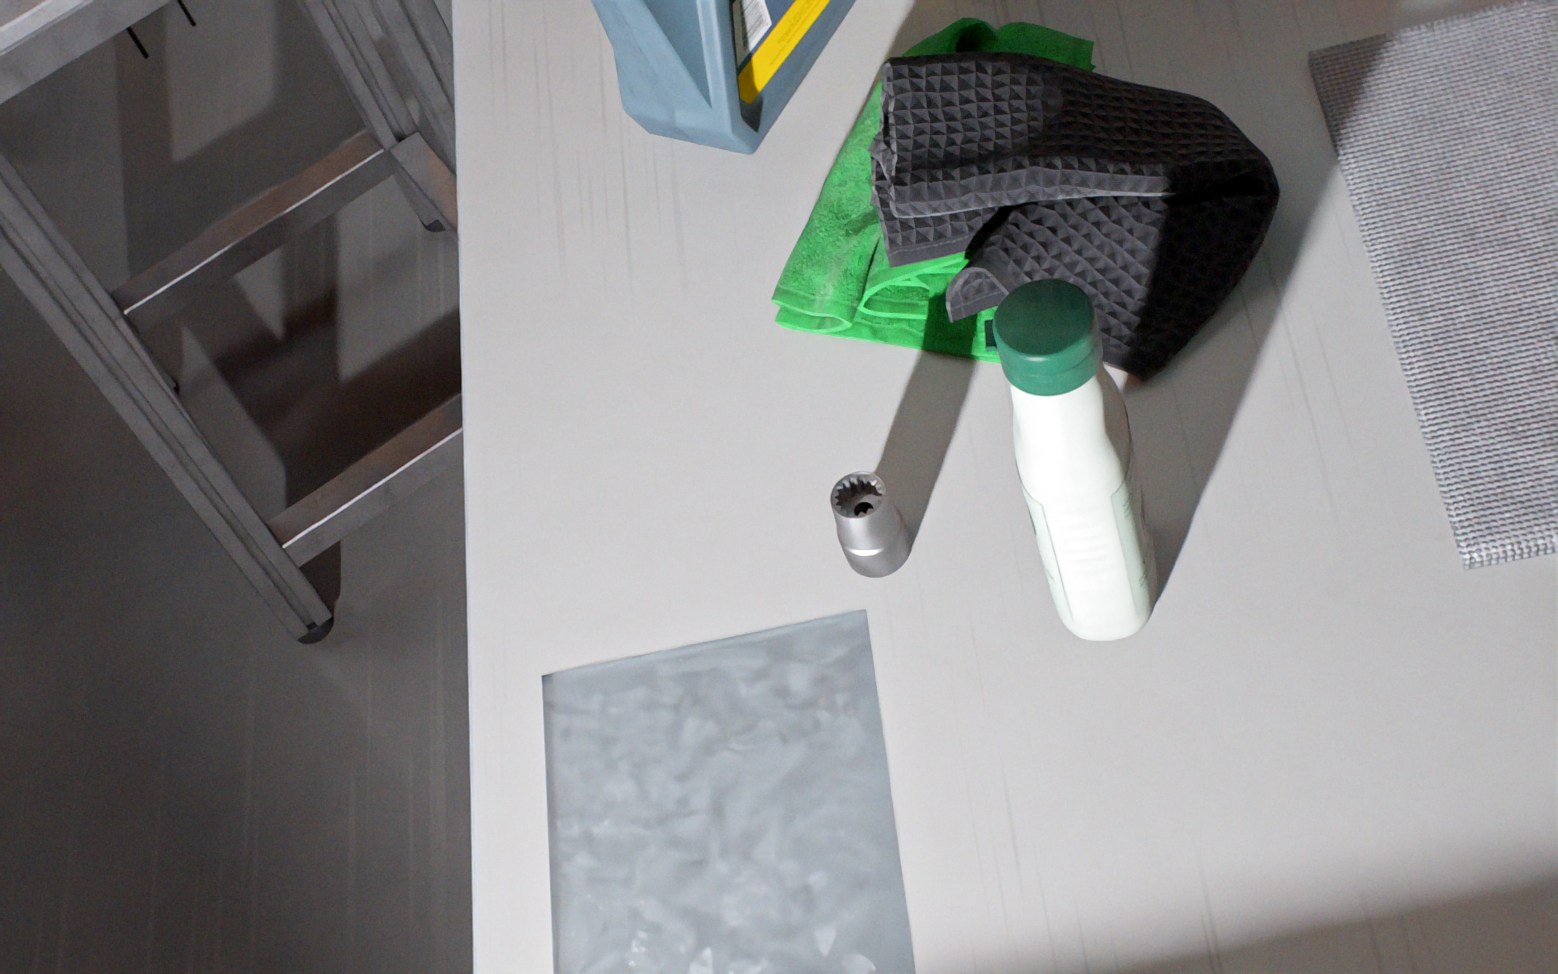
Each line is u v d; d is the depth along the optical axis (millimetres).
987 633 1065
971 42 1192
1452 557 1034
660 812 1054
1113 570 1001
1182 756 1011
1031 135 1130
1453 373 1085
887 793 1033
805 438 1148
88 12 1724
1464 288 1109
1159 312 1126
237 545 2137
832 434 1145
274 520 2192
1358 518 1055
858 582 1096
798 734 1059
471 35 1355
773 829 1036
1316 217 1150
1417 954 943
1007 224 1118
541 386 1203
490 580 1144
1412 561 1037
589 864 1048
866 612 1086
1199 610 1048
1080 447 942
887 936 997
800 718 1063
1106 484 954
